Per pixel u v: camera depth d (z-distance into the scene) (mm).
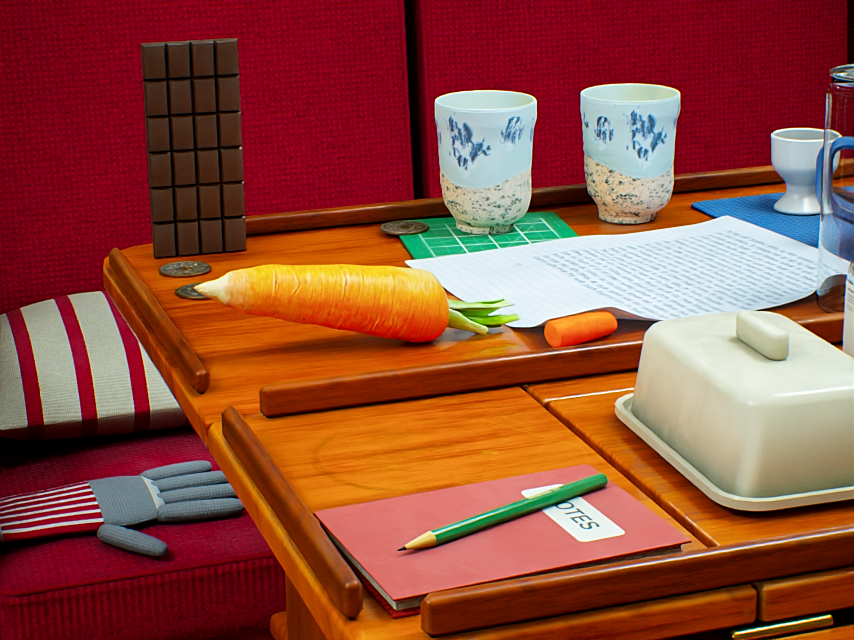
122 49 2072
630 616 832
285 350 1184
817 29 2350
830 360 966
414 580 839
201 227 1399
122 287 1326
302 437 1037
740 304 1258
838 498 927
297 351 1182
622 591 829
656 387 1012
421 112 2221
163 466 1721
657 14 2267
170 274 1349
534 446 1019
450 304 1192
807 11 2339
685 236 1431
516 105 1452
